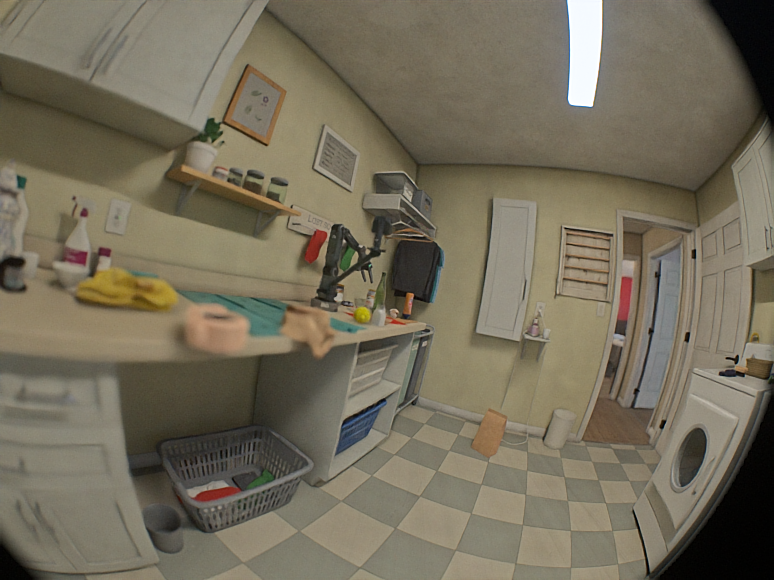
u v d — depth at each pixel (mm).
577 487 898
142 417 870
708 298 751
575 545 436
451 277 2491
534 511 814
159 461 896
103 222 738
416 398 2393
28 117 389
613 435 1408
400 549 699
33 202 490
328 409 1131
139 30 458
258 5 750
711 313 679
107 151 700
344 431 1270
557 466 1203
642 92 726
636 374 1989
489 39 1016
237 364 1310
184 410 1052
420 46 1232
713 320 638
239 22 718
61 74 327
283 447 1097
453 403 2247
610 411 1966
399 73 1518
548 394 1776
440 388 2349
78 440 278
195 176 872
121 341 361
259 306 1081
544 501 874
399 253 2433
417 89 1641
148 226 893
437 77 1464
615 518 457
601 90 943
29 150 433
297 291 1595
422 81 1544
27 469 145
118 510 304
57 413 254
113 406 360
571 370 1704
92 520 230
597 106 1083
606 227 1692
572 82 983
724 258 559
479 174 2464
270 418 1320
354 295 2132
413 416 2147
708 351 621
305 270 1659
